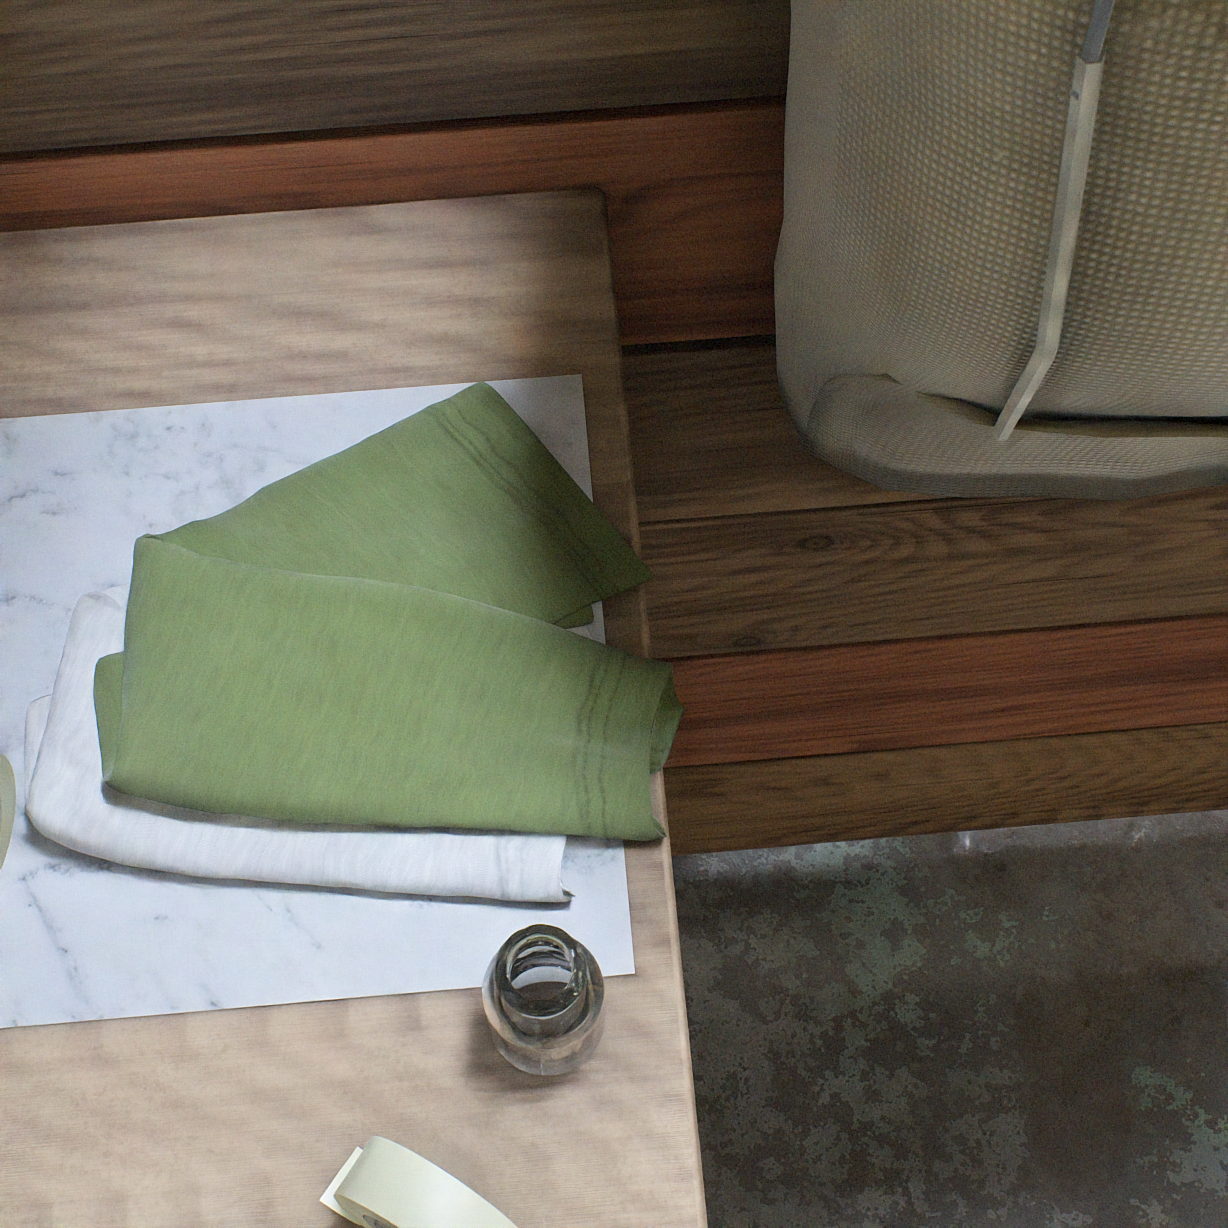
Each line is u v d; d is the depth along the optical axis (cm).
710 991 158.3
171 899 71.0
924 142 50.0
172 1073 68.7
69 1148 67.7
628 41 76.5
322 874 70.2
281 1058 68.9
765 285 90.2
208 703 69.2
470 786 69.9
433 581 73.3
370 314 80.8
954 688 127.4
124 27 73.8
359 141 80.1
